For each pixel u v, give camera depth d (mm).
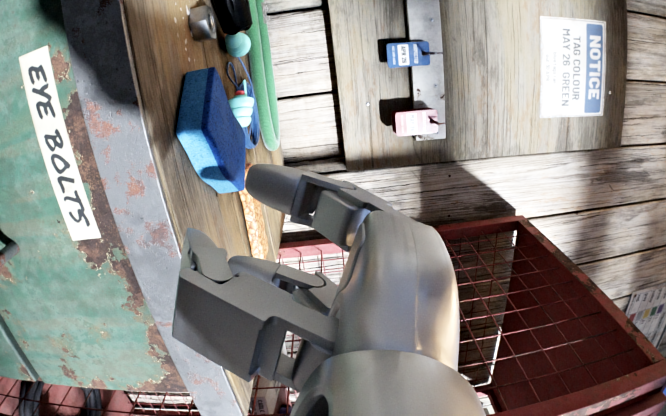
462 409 68
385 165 841
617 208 938
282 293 126
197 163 281
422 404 65
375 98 778
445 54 740
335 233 172
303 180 188
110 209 253
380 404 65
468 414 68
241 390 332
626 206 938
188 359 293
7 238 261
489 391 1154
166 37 245
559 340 731
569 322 690
